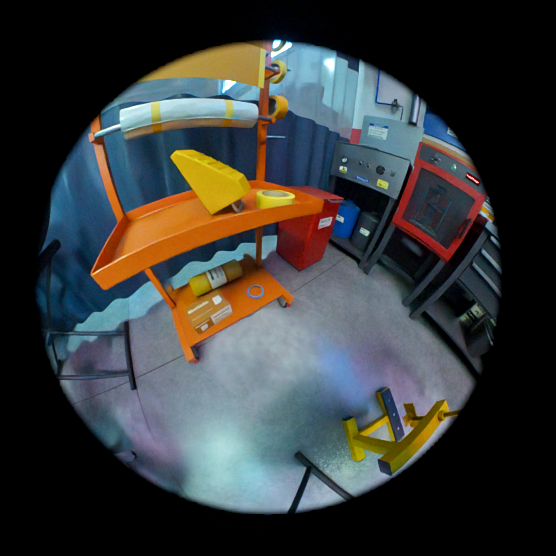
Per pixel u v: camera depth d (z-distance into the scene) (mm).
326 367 622
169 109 157
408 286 1073
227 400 496
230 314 694
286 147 727
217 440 355
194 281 690
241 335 737
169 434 323
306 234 886
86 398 242
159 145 388
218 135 489
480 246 246
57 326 283
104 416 238
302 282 1039
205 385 531
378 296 970
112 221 436
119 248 225
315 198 384
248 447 349
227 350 671
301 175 967
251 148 630
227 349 674
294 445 358
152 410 380
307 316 841
